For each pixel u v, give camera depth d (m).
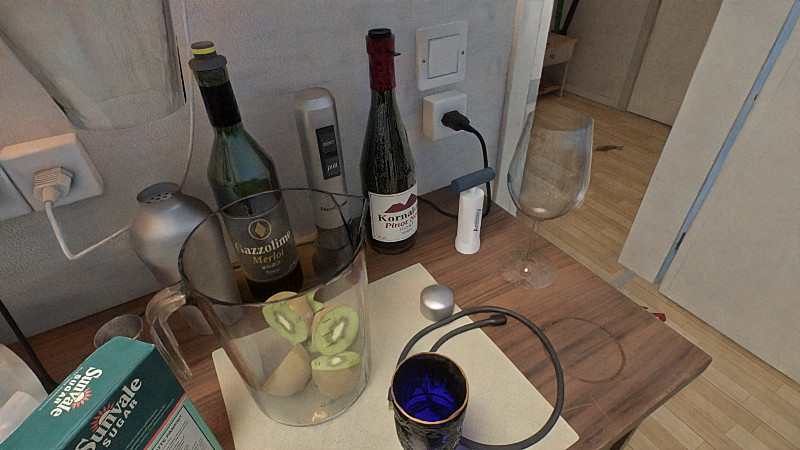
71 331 0.520
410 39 0.586
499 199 0.869
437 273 0.576
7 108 0.406
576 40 3.102
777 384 1.346
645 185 2.305
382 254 0.613
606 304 0.520
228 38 0.470
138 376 0.275
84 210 0.489
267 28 0.485
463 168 0.783
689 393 1.333
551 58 3.051
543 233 2.006
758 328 1.387
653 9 2.704
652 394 0.424
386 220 0.565
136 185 0.503
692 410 1.288
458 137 0.734
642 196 2.221
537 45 0.695
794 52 1.078
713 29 1.233
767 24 1.124
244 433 0.408
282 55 0.510
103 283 0.547
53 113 0.426
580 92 3.390
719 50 1.238
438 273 0.576
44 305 0.523
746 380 1.361
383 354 0.474
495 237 0.634
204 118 0.502
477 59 0.664
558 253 0.599
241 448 0.396
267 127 0.548
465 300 0.535
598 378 0.440
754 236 1.304
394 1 0.545
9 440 0.235
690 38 2.587
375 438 0.398
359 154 0.645
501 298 0.535
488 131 0.764
